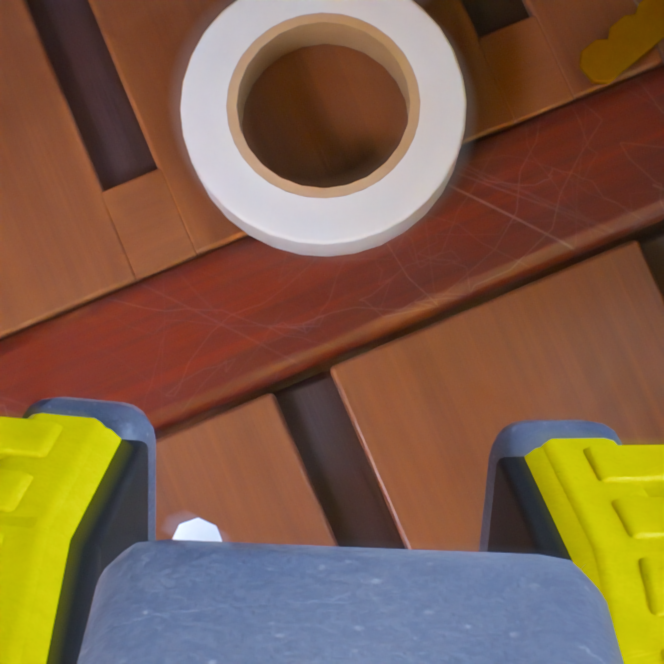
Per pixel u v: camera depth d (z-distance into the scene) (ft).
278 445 1.020
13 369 1.026
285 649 0.202
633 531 0.462
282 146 1.046
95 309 1.032
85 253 1.038
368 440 1.019
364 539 1.024
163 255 1.038
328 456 1.031
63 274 1.037
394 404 1.021
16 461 0.485
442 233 1.034
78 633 0.410
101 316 1.030
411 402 1.021
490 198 1.036
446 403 1.021
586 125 1.041
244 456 1.019
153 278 1.037
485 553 0.229
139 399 1.023
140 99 1.051
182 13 1.057
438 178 0.991
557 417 1.019
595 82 1.033
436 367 1.024
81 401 0.521
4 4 1.059
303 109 1.049
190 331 1.028
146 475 0.515
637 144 1.040
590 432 0.523
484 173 1.038
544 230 1.033
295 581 0.218
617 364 1.023
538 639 0.207
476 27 1.067
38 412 0.519
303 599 0.214
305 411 1.034
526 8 1.063
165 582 0.216
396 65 1.014
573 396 1.021
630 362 1.023
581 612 0.215
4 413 1.023
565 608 0.215
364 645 0.204
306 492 1.016
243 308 1.029
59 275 1.037
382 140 1.046
